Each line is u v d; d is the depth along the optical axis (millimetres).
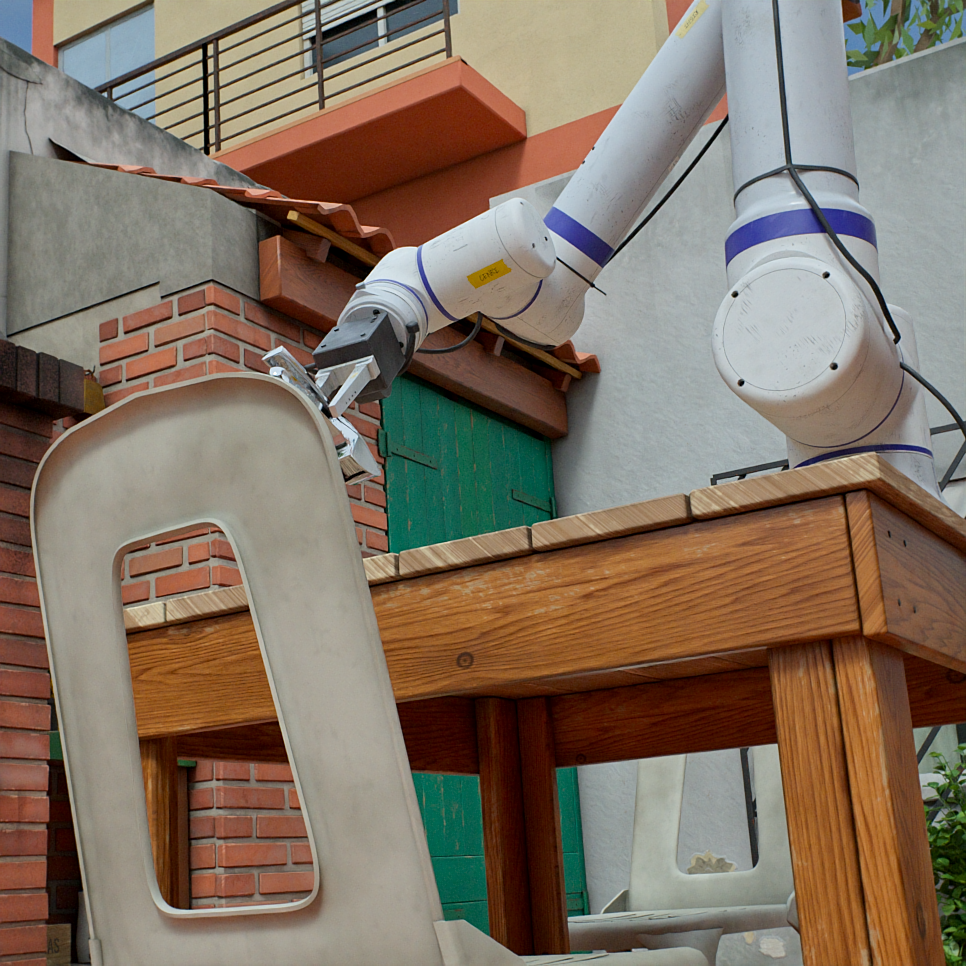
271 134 9552
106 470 1123
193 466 1065
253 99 10877
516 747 2223
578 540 1234
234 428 1043
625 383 5618
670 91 1765
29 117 4777
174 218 4209
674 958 1171
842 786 1107
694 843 5128
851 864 1093
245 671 1412
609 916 2511
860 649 1119
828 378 1403
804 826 1117
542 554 1261
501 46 9728
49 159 4558
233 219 4221
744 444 5309
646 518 1201
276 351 1449
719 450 5357
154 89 11573
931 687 1941
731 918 2203
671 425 5480
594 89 9267
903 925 1066
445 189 9754
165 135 5374
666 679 2142
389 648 1327
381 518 4599
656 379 5550
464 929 968
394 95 9056
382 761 990
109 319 4287
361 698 995
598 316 5738
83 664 1159
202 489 1062
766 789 2529
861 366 1420
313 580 1011
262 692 1396
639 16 9189
